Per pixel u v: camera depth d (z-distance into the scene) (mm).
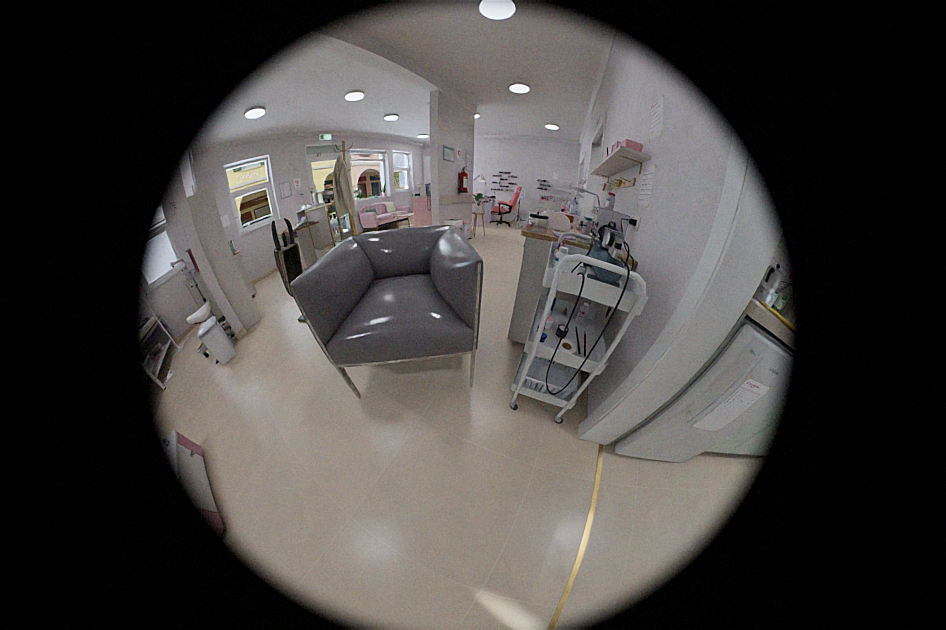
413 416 869
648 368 423
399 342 721
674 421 377
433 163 2270
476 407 924
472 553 384
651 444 485
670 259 393
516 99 1873
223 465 336
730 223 124
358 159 3532
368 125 2632
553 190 4508
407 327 723
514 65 975
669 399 410
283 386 887
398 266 1005
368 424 808
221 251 823
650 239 529
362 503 503
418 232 1006
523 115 2494
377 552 344
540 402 938
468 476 651
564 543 374
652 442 476
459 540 429
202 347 929
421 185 2648
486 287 1945
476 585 269
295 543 250
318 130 2041
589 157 2079
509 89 1540
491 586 263
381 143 3709
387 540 396
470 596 229
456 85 1545
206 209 517
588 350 691
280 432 652
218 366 845
